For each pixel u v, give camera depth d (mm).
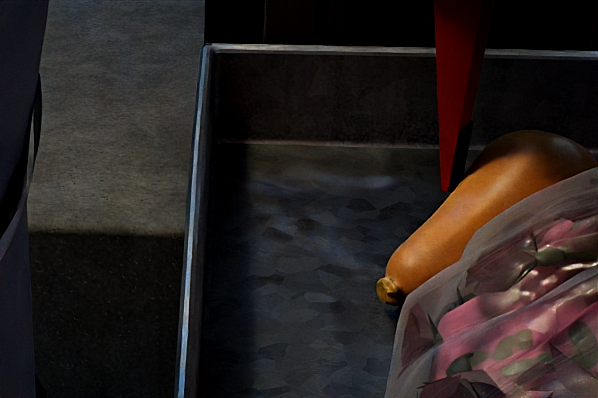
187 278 474
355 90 689
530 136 563
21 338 324
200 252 494
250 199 650
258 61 686
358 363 523
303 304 563
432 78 681
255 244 610
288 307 561
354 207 641
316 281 580
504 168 555
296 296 569
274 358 527
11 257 307
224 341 539
